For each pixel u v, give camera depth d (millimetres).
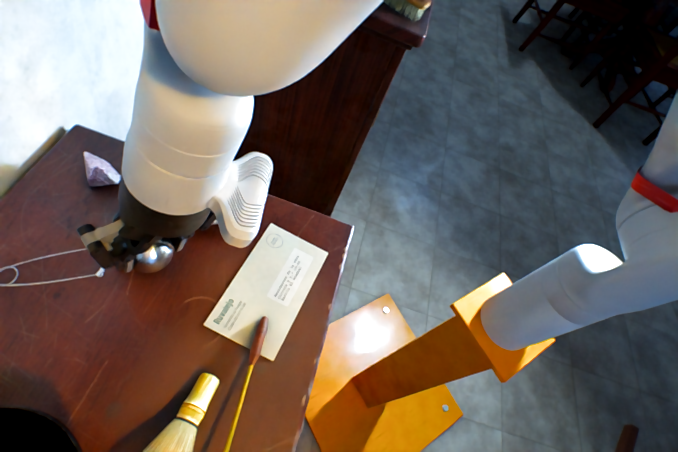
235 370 412
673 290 377
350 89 799
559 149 2131
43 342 378
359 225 1481
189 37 146
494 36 2628
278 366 426
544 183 1935
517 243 1664
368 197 1567
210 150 231
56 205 452
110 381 377
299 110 878
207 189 273
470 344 638
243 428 387
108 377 378
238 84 165
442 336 698
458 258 1531
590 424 1314
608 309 436
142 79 210
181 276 448
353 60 744
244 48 150
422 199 1644
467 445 1166
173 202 271
